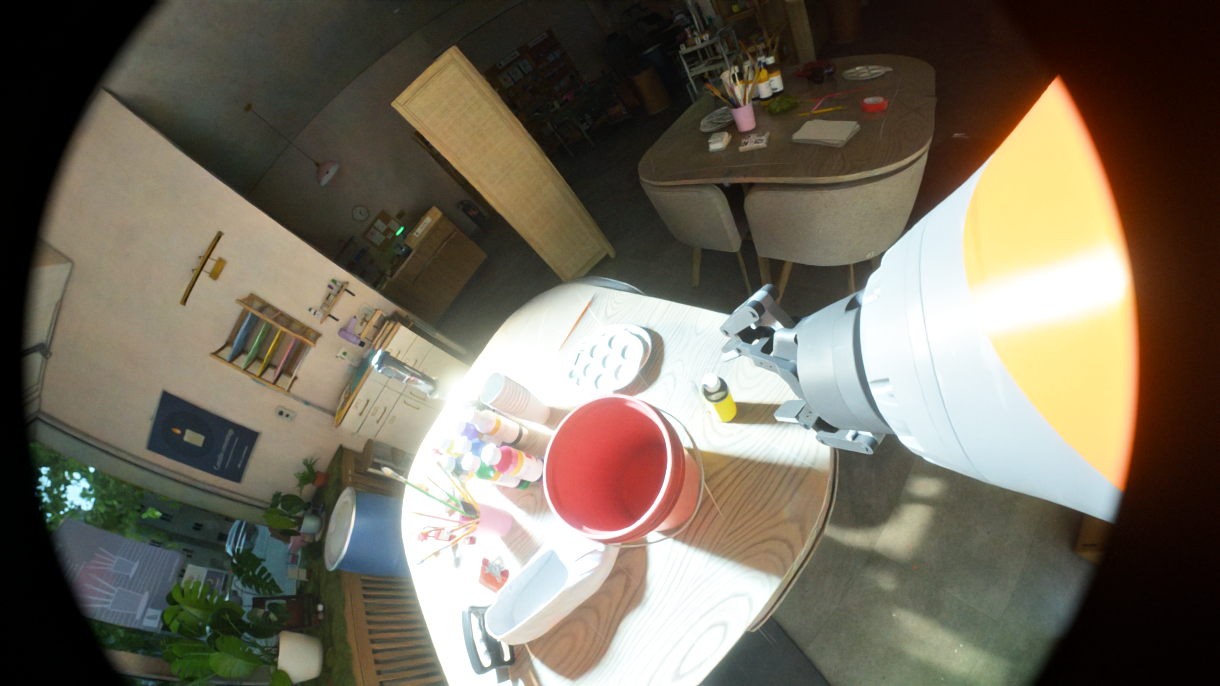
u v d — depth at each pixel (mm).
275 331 1589
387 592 1291
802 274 1199
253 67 1319
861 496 708
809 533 297
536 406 642
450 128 1248
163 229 895
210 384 1349
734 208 1034
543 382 755
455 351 2500
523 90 4484
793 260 834
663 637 327
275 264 1461
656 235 2001
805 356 130
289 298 1592
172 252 976
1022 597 261
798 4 1503
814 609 630
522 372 828
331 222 3764
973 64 802
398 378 648
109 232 644
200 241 1084
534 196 1663
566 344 776
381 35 2595
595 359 646
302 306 1668
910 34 1300
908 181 452
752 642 670
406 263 3176
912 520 576
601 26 4861
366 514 1189
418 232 3137
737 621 290
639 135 3302
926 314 53
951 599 400
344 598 1063
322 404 1959
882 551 593
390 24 2513
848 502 726
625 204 2499
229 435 1493
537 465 562
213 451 1422
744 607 295
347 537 1051
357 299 1912
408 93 1054
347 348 1974
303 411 1870
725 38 1779
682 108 3061
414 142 4057
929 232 53
